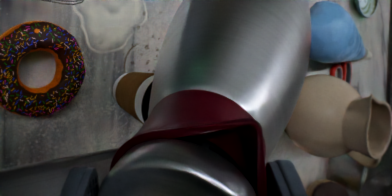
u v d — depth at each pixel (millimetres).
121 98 439
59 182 437
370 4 855
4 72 365
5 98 369
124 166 141
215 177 132
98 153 447
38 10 415
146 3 501
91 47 456
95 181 158
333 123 576
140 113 397
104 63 468
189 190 133
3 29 394
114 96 466
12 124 405
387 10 935
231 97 182
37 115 392
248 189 141
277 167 151
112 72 475
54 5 426
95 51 459
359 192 738
